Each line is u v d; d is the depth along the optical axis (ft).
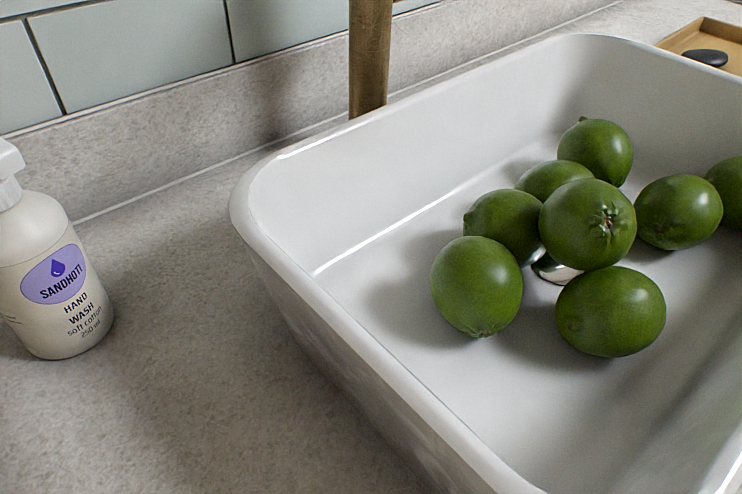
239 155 1.757
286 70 1.702
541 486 0.958
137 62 1.395
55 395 1.108
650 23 2.766
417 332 1.200
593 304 1.063
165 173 1.610
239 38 1.556
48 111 1.314
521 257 1.244
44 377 1.138
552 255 1.165
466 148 1.540
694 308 1.280
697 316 1.262
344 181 1.267
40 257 0.984
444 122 1.425
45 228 0.984
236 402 1.110
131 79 1.409
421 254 1.385
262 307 1.298
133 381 1.138
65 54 1.269
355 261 1.358
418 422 0.734
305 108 1.847
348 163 1.251
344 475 1.007
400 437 0.895
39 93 1.278
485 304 1.077
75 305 1.099
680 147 1.617
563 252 1.116
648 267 1.378
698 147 1.580
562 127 1.811
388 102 2.063
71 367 1.158
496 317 1.090
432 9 2.004
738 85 1.459
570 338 1.121
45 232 0.982
